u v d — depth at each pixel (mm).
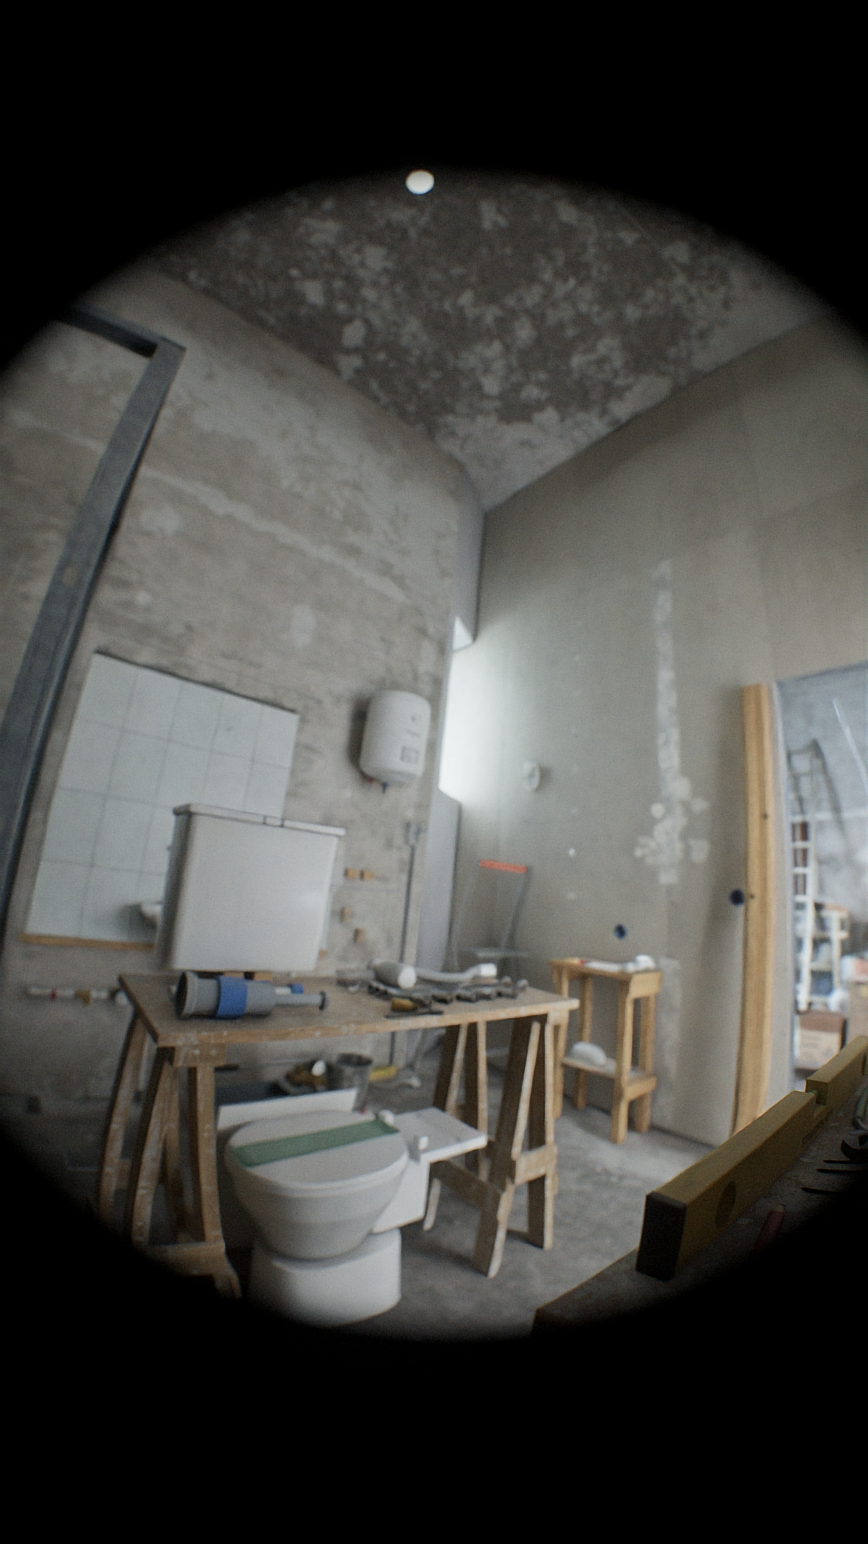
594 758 2994
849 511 2168
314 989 1254
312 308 2792
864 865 4688
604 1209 1521
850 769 4990
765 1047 1806
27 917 1847
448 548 3714
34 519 2030
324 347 3055
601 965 2439
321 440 3110
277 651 2734
